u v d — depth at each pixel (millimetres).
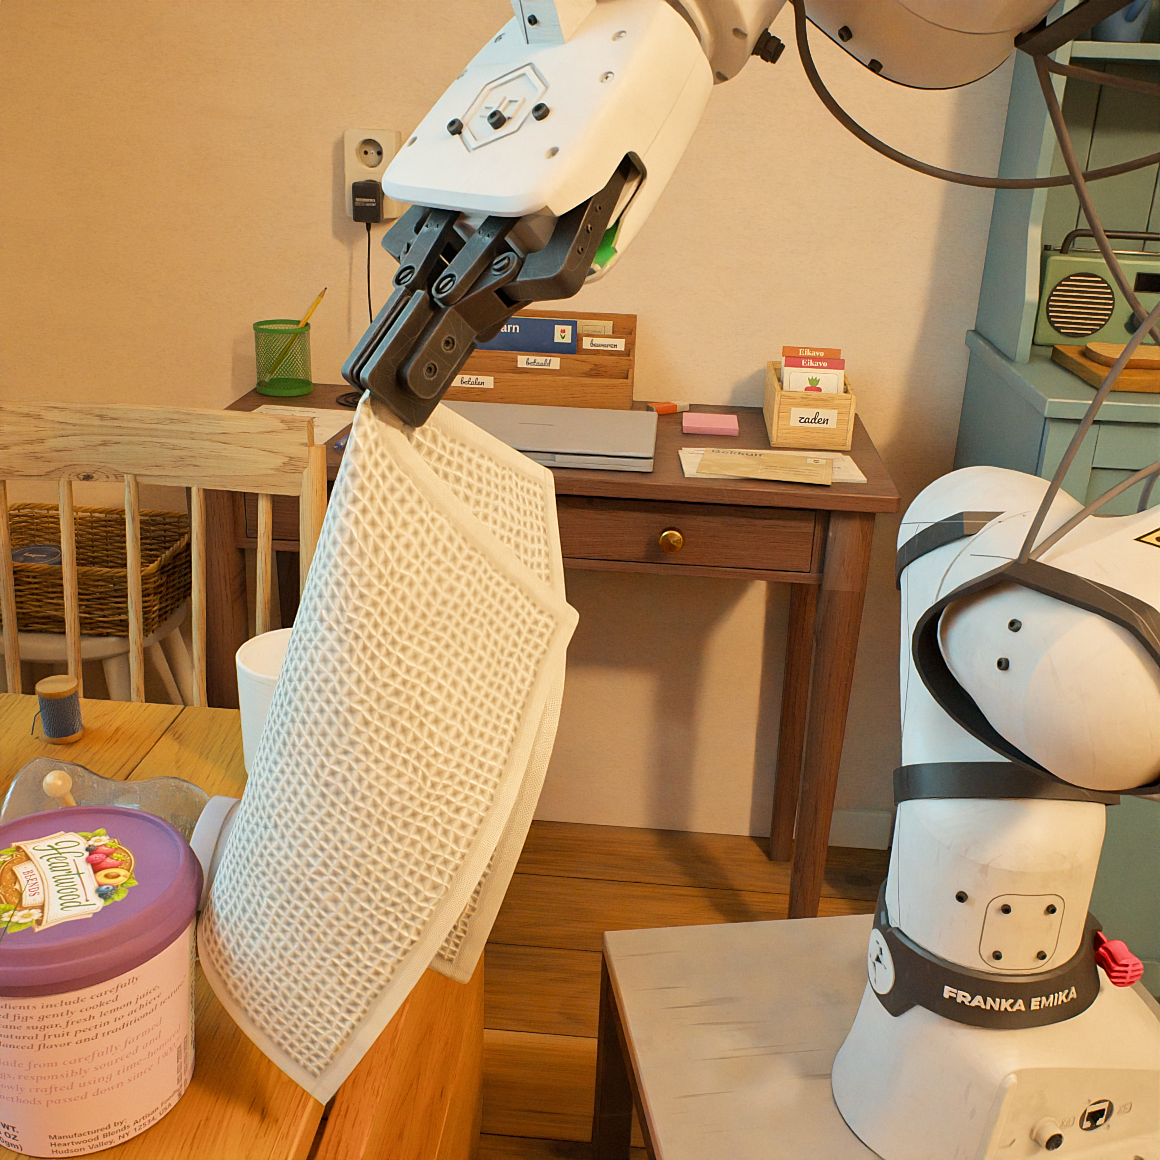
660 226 1787
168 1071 549
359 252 1834
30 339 1923
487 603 491
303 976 503
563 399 1765
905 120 1710
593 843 2104
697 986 870
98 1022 508
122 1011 513
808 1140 745
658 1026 831
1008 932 668
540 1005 1728
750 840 2129
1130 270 1641
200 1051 594
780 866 2061
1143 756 547
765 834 2139
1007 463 1574
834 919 946
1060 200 1712
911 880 696
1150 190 1698
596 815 2152
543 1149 1494
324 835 480
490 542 491
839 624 1558
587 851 2081
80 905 515
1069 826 661
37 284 1890
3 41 1767
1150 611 537
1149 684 534
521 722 500
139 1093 536
